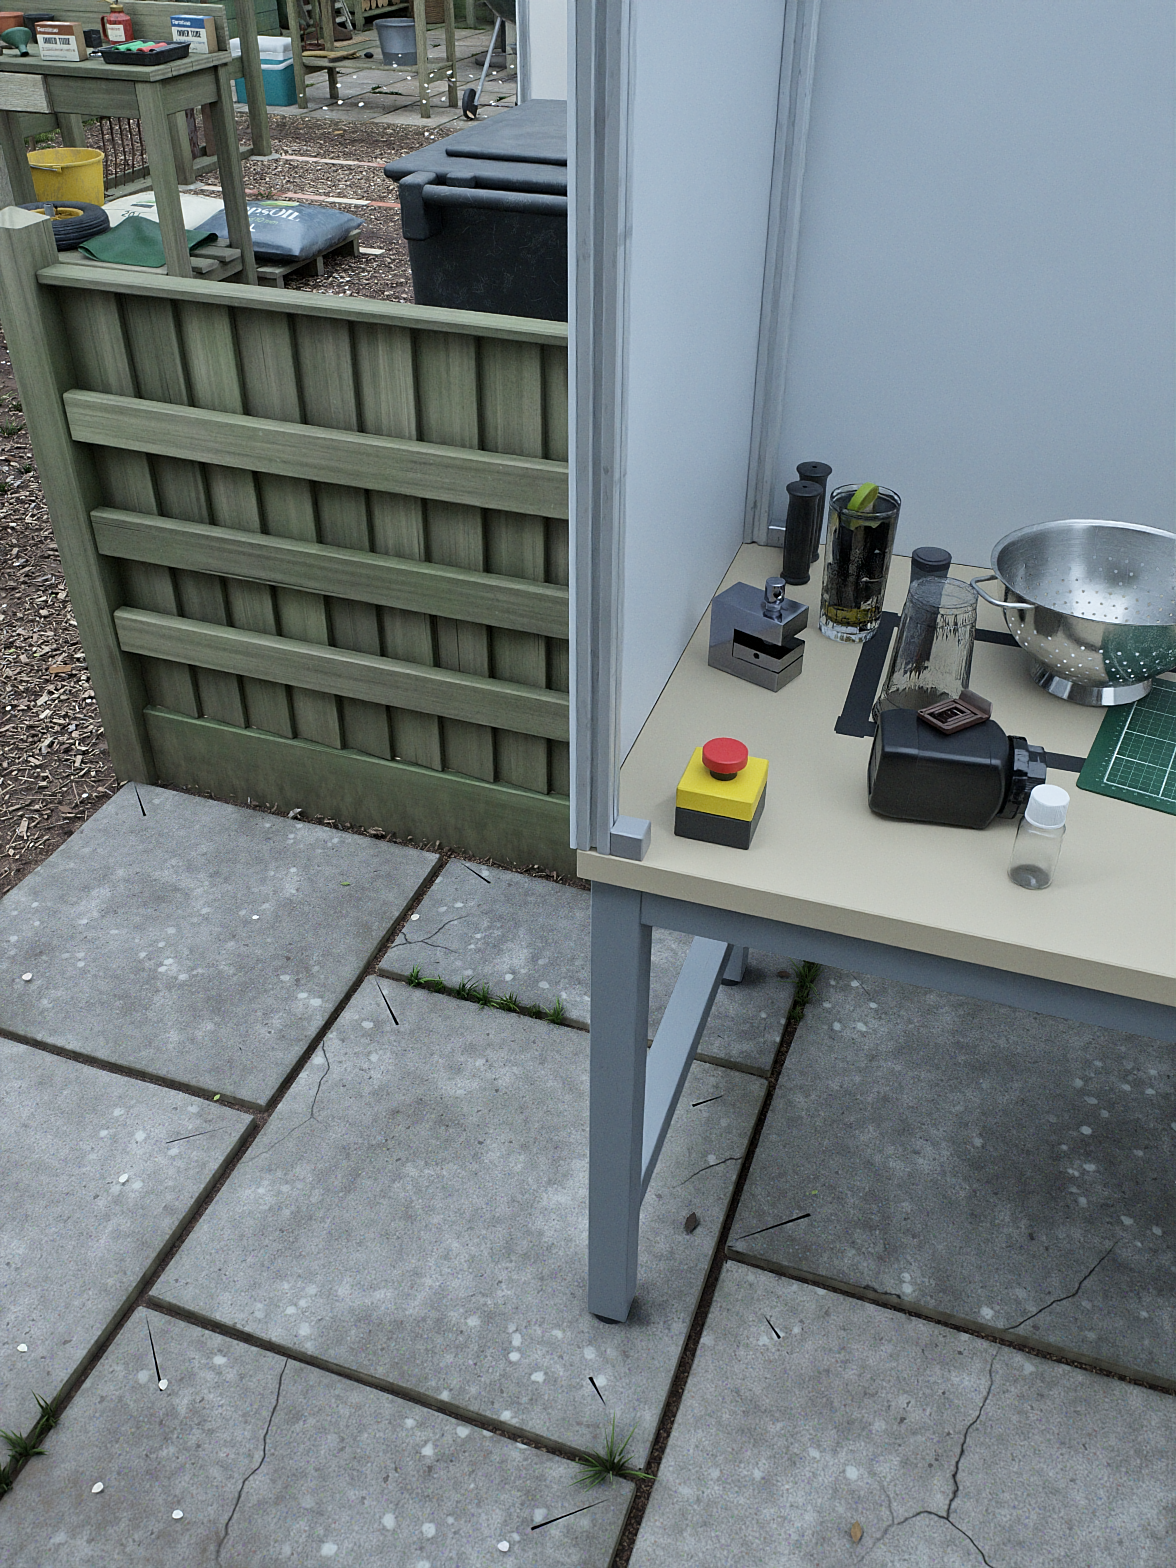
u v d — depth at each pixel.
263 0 9.530
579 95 0.822
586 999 2.046
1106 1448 1.491
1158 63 1.281
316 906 2.214
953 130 1.367
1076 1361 1.590
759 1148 1.821
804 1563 1.389
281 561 2.092
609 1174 1.439
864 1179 1.779
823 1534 1.413
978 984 1.132
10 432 3.850
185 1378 1.547
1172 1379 1.555
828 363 1.540
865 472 1.600
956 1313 1.621
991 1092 1.903
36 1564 1.381
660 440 1.183
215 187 6.363
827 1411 1.523
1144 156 1.327
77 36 4.154
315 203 6.122
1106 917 1.109
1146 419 1.466
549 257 2.108
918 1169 1.793
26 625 2.983
